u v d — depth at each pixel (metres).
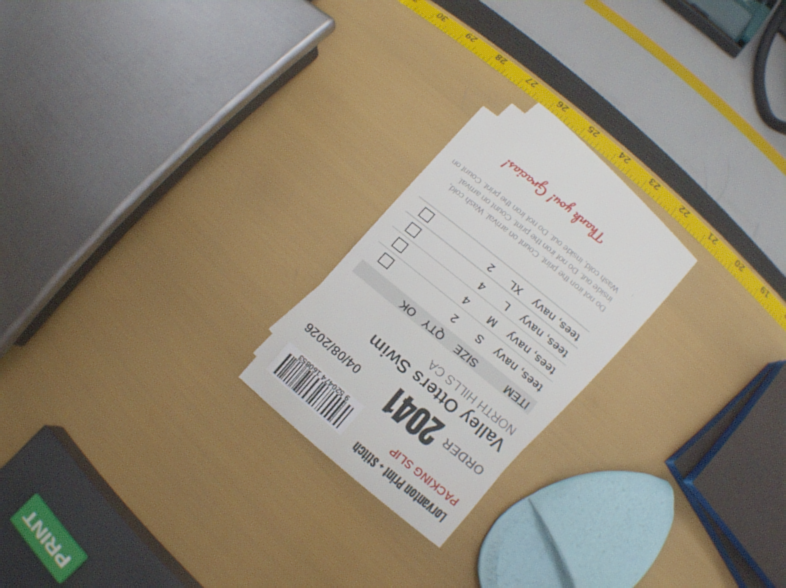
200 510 0.292
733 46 1.381
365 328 0.316
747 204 1.312
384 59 0.361
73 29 0.318
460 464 0.298
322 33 0.317
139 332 0.316
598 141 0.347
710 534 0.283
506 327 0.317
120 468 0.296
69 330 0.316
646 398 0.308
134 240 0.330
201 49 0.311
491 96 0.355
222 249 0.329
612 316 0.319
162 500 0.292
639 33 1.439
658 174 1.323
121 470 0.296
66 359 0.311
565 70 1.395
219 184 0.339
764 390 0.285
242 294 0.322
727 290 0.324
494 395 0.308
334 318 0.318
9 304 0.272
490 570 0.278
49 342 0.314
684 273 0.326
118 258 0.327
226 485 0.295
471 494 0.294
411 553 0.287
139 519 0.286
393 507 0.293
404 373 0.310
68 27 0.319
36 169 0.292
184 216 0.334
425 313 0.319
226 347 0.314
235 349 0.314
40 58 0.313
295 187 0.338
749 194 1.319
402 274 0.324
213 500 0.293
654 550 0.270
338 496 0.295
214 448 0.300
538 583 0.275
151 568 0.261
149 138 0.296
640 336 0.317
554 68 1.395
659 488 0.280
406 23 0.369
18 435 0.299
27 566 0.247
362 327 0.317
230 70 0.307
